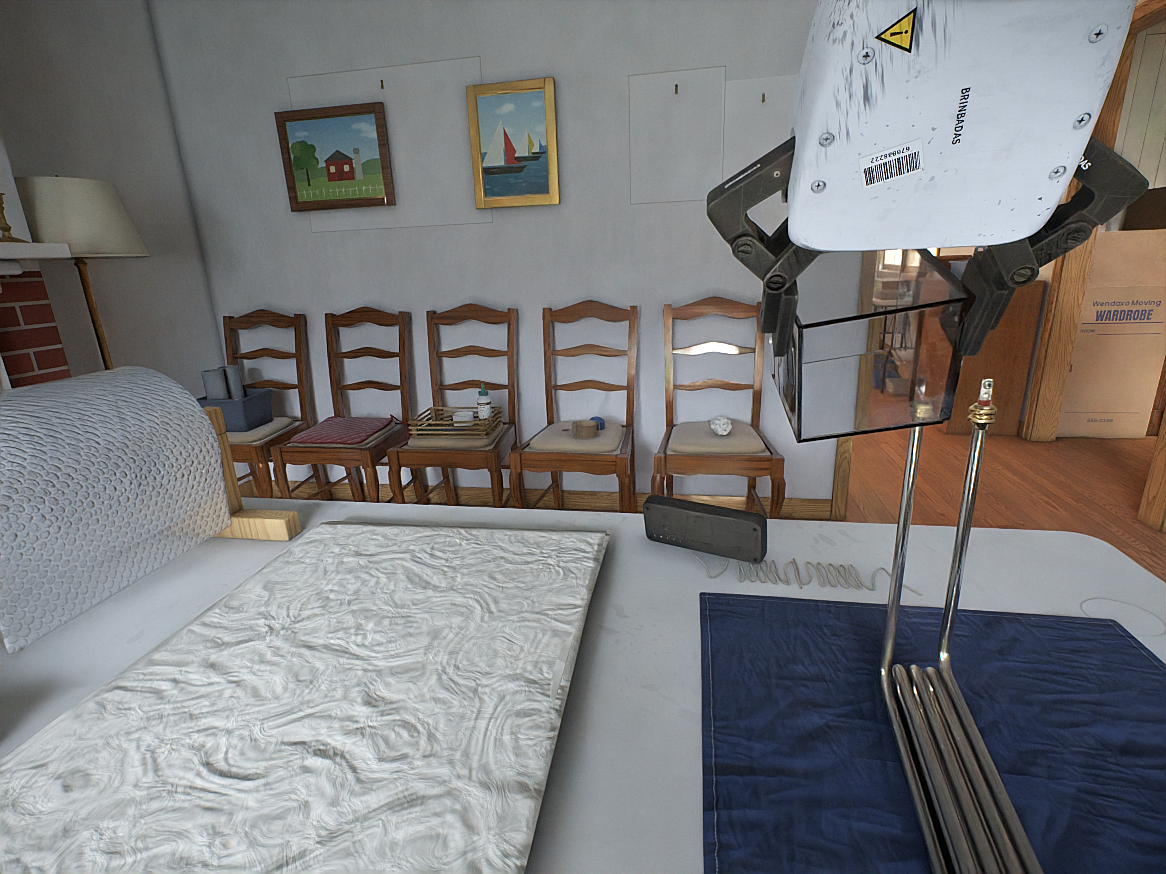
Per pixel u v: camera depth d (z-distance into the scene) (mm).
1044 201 225
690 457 2118
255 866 405
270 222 2707
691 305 2407
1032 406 3464
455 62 2362
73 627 731
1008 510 2622
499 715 530
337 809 445
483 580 755
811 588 747
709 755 505
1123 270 3202
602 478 2769
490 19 2294
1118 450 3293
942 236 240
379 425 2557
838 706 552
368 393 2869
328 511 1047
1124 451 3274
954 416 3652
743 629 670
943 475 3046
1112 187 231
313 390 2921
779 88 2181
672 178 2337
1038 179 218
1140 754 488
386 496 3009
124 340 2441
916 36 189
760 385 2402
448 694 558
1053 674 581
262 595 742
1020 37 185
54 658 673
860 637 648
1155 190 3430
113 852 419
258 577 786
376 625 670
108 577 849
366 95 2463
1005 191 222
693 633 669
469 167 2470
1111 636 633
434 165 2495
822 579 767
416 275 2650
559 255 2507
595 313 2471
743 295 2415
